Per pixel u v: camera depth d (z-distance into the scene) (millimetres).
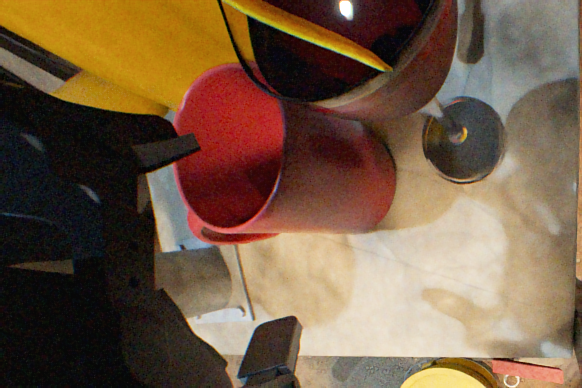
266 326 127
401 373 1166
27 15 84
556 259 206
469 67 163
